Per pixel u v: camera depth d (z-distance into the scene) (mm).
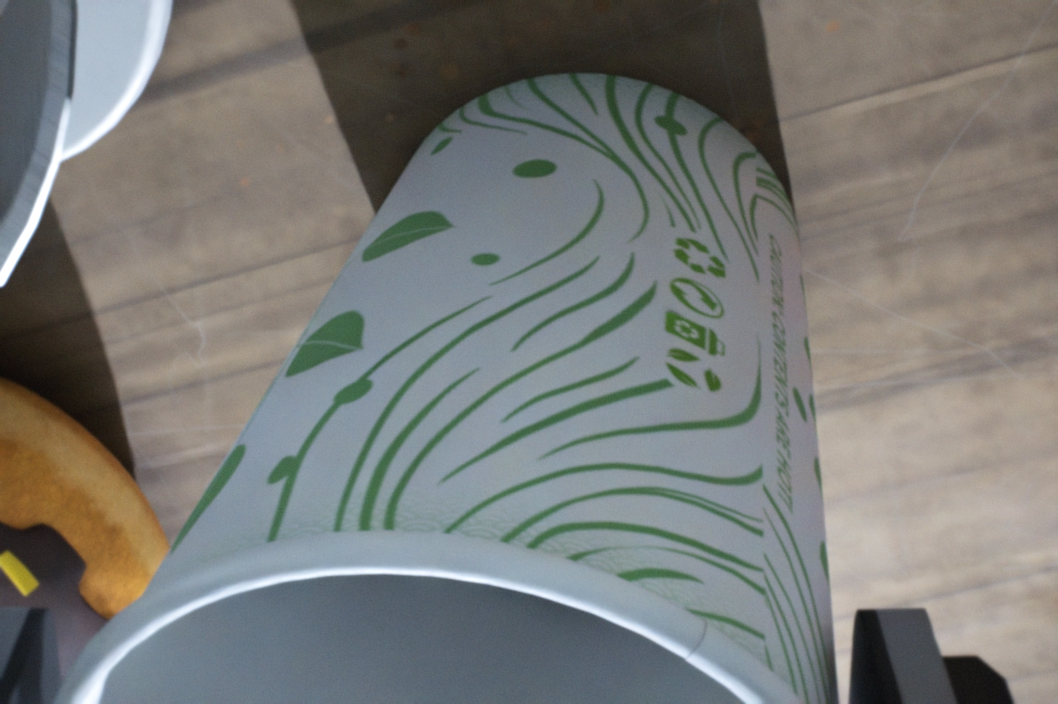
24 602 316
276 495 221
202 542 222
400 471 217
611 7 293
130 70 296
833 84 294
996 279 307
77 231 324
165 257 324
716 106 299
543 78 298
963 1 285
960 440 322
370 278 262
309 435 230
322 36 301
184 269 325
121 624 212
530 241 257
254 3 300
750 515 230
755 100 297
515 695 289
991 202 300
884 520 332
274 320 327
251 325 329
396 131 308
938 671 223
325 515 213
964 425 321
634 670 289
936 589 337
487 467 217
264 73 305
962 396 318
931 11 287
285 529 213
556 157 276
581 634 296
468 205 268
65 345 335
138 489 336
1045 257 304
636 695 286
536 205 265
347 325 252
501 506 212
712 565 217
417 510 211
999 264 305
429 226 267
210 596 208
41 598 317
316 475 221
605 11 293
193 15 302
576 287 249
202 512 232
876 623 232
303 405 238
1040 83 290
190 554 221
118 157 316
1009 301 308
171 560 226
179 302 328
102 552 322
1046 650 341
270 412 244
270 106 308
